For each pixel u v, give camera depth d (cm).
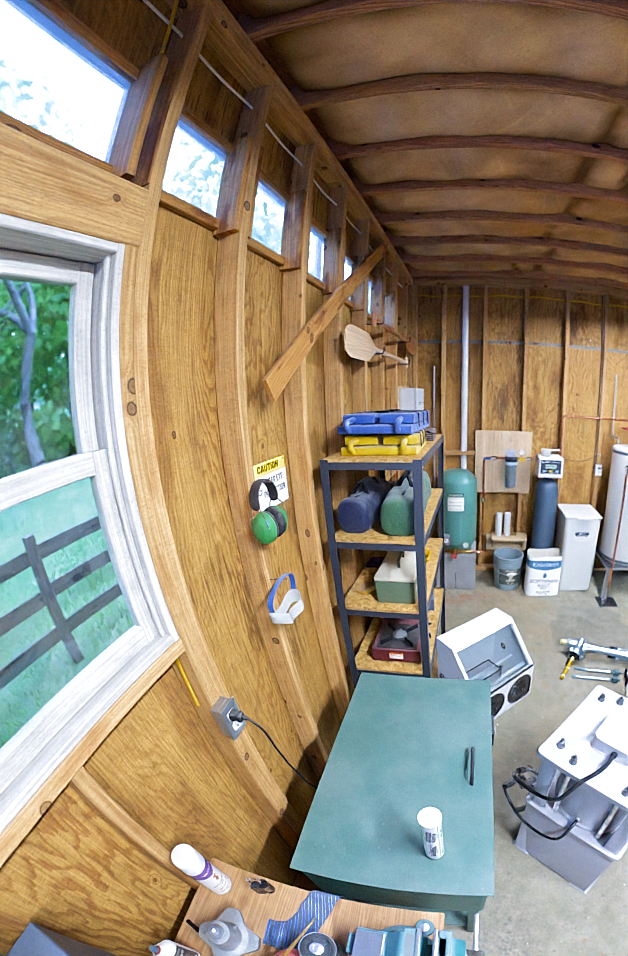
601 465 359.8
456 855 67.0
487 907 98.2
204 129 45.0
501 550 376.7
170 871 41.9
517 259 260.0
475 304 324.2
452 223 198.8
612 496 332.7
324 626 158.5
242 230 70.7
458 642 203.8
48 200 17.9
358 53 51.7
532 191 148.0
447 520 343.6
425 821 59.1
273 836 94.7
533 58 57.3
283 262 104.9
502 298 321.4
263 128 60.0
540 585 348.7
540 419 359.9
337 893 66.0
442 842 63.6
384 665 182.6
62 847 21.3
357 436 152.8
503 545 394.2
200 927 31.3
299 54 46.3
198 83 35.0
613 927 82.0
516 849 126.3
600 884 103.9
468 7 37.0
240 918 37.2
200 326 74.4
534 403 354.9
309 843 65.3
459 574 360.1
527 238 220.7
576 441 365.9
